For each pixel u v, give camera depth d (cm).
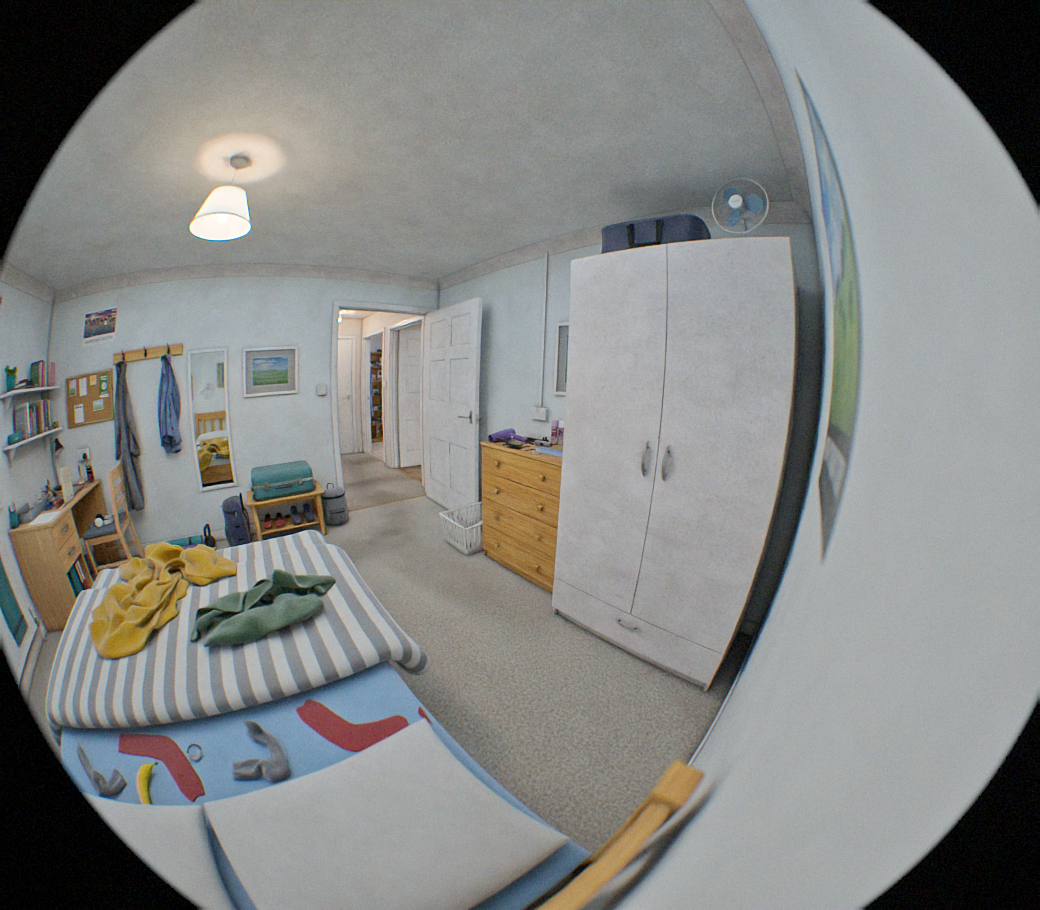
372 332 491.8
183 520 192.1
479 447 319.9
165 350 160.3
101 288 91.9
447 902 18.6
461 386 299.1
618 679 139.6
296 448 268.3
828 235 46.3
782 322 91.0
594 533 161.7
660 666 144.7
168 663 48.3
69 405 88.3
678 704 119.9
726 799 15.5
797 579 52.9
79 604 37.8
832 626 16.2
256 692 57.0
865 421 21.6
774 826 5.7
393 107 73.9
